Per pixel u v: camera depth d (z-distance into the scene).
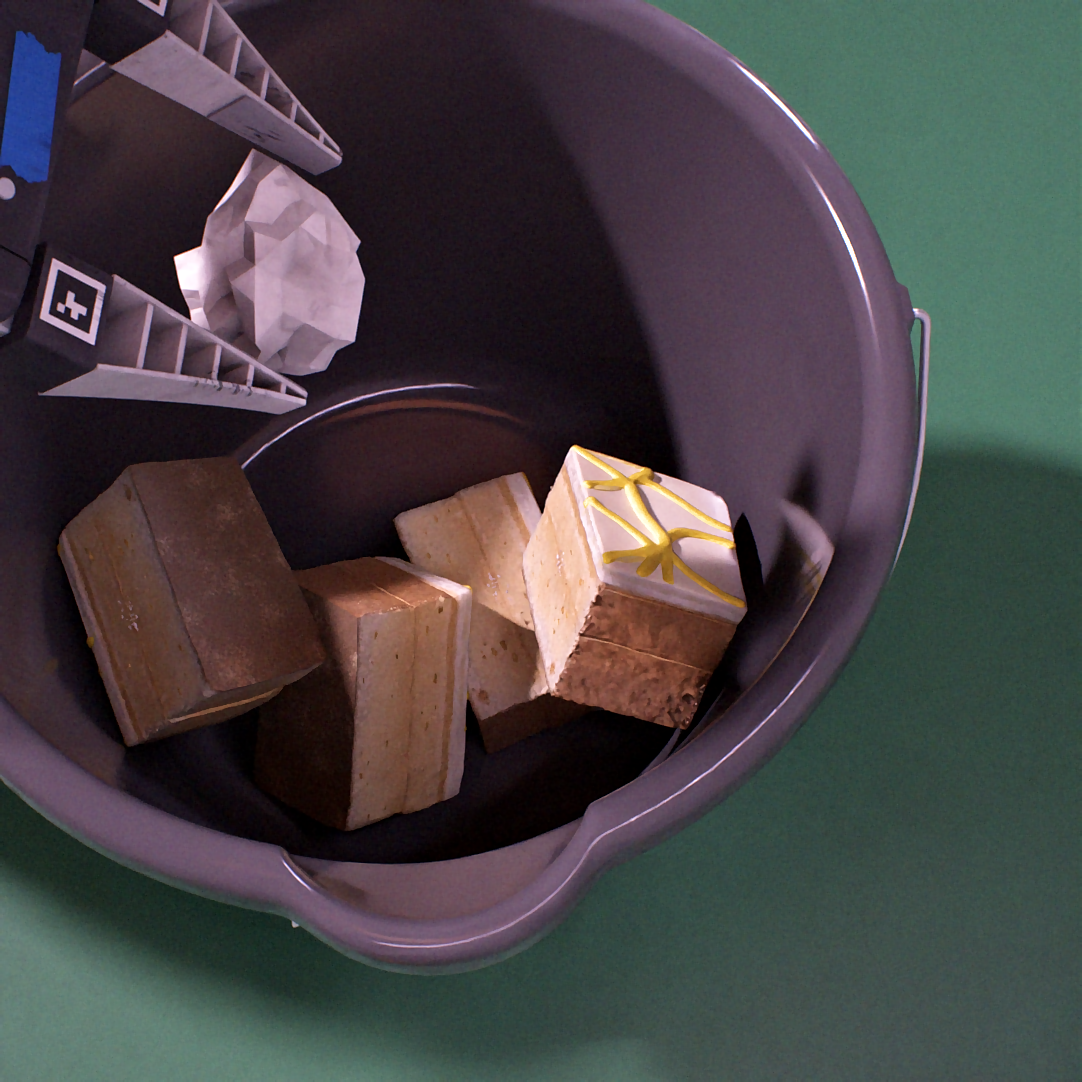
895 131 0.921
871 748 0.818
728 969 0.789
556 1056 0.780
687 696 0.699
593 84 0.690
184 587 0.697
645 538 0.694
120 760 0.683
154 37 0.523
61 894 0.810
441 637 0.747
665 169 0.702
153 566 0.701
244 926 0.803
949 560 0.845
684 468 0.816
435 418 0.872
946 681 0.827
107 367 0.487
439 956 0.554
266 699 0.746
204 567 0.709
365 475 0.864
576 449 0.739
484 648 0.772
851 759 0.817
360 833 0.809
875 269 0.620
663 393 0.802
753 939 0.793
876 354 0.612
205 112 0.556
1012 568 0.843
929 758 0.816
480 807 0.811
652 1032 0.782
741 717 0.573
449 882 0.603
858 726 0.822
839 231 0.628
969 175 0.912
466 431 0.869
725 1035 0.780
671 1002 0.786
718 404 0.762
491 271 0.809
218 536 0.721
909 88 0.930
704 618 0.682
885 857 0.802
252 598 0.718
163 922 0.804
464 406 0.872
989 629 0.834
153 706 0.706
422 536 0.785
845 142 0.920
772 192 0.656
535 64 0.694
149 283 0.756
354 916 0.557
